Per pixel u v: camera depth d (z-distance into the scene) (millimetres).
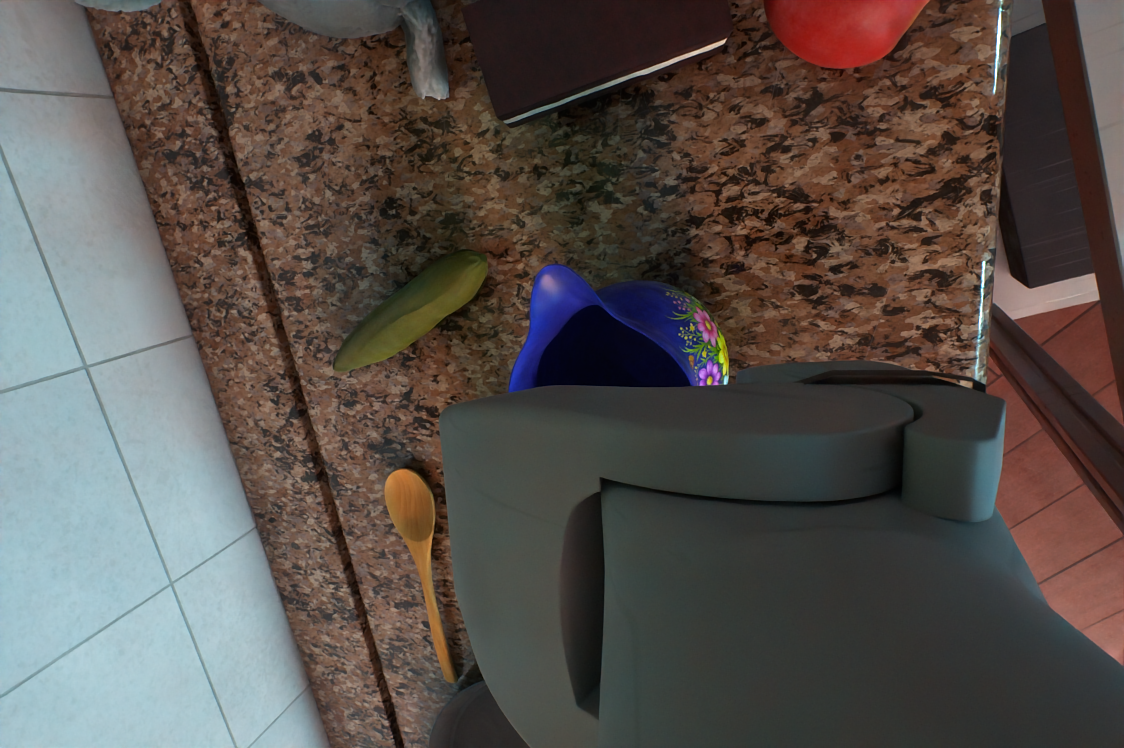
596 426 107
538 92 304
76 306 475
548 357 352
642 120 355
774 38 318
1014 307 965
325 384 517
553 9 294
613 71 298
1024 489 1185
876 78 307
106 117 496
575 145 374
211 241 511
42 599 453
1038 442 1150
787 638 60
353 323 484
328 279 479
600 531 128
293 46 422
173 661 543
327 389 518
